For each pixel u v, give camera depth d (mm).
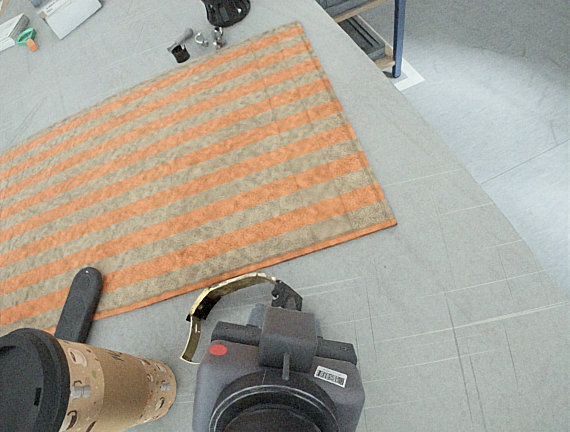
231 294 334
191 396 298
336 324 296
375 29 1579
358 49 443
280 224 350
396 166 350
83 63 628
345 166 361
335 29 473
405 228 318
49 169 497
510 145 1140
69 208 445
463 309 274
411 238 313
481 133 1190
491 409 236
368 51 1313
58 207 452
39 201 470
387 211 326
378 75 413
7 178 521
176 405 298
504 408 234
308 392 155
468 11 1487
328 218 339
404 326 280
